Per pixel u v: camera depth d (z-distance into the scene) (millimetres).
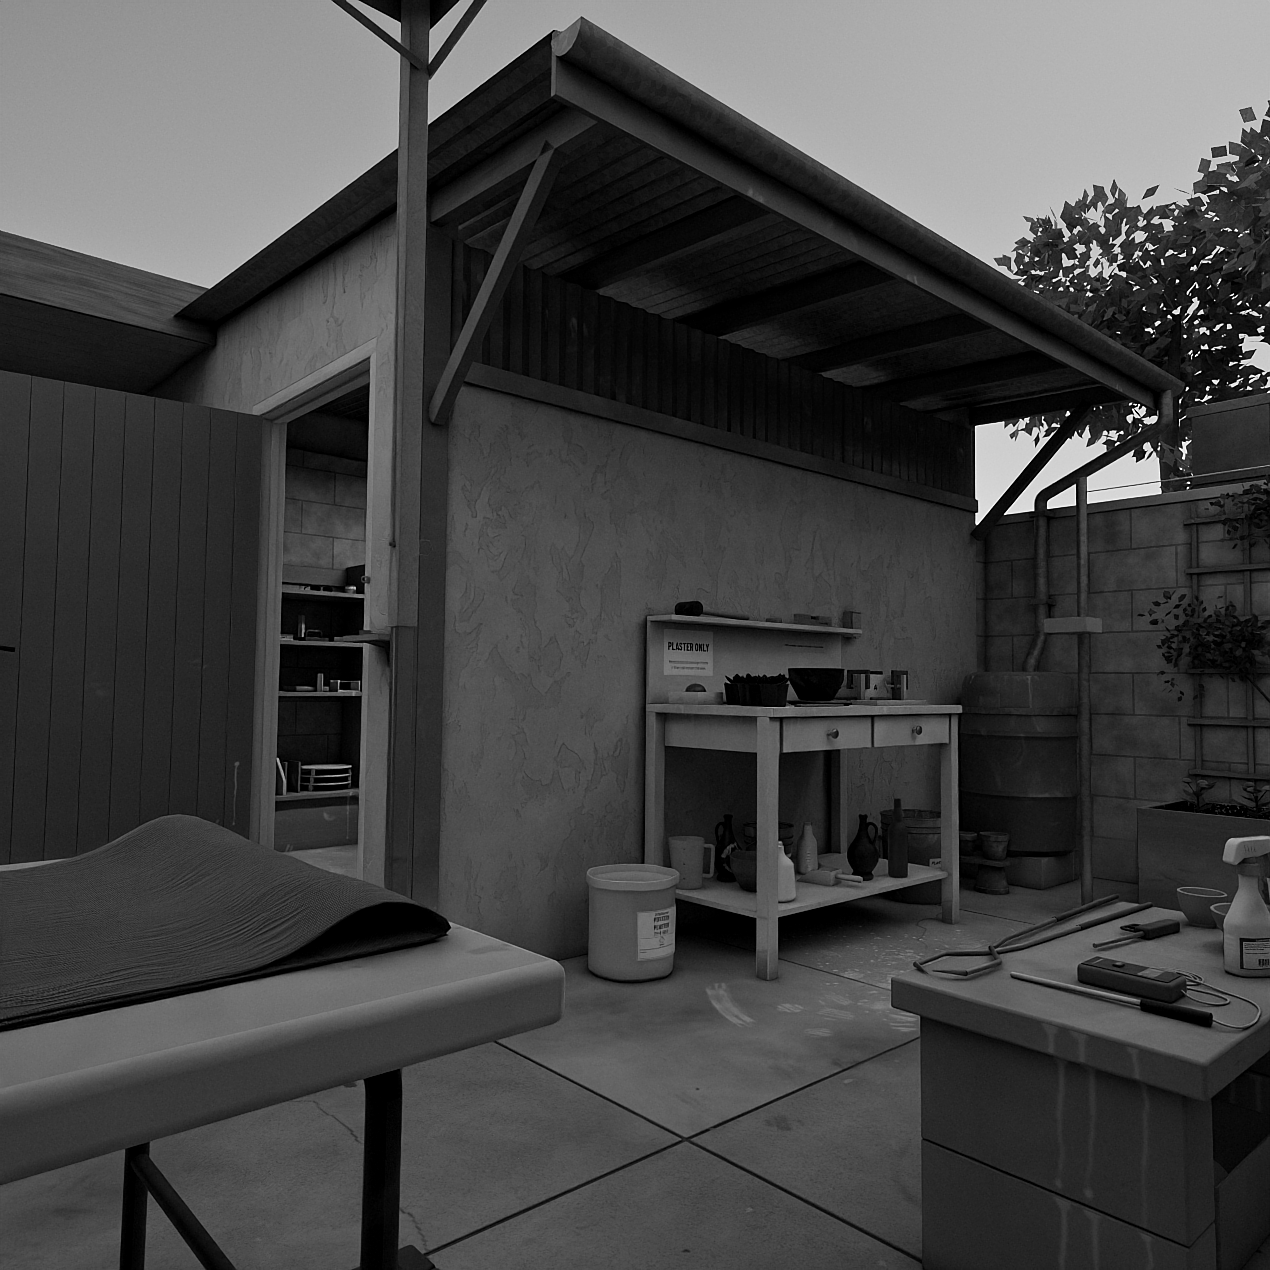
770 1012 2688
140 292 4110
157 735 3593
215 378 4302
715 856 3492
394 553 1393
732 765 3774
